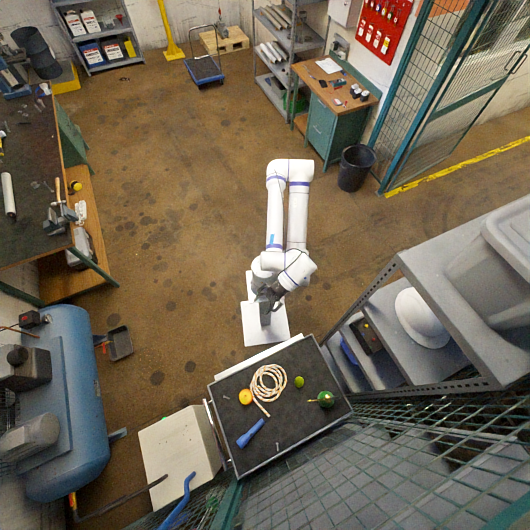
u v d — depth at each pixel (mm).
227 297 2769
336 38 3078
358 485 952
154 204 3345
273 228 1391
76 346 2031
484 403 1425
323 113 3111
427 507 593
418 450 727
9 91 2884
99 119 4132
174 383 2387
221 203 3355
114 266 2936
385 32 2545
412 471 971
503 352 748
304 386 1508
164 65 4863
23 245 2035
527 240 631
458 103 2587
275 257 1326
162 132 3991
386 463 981
